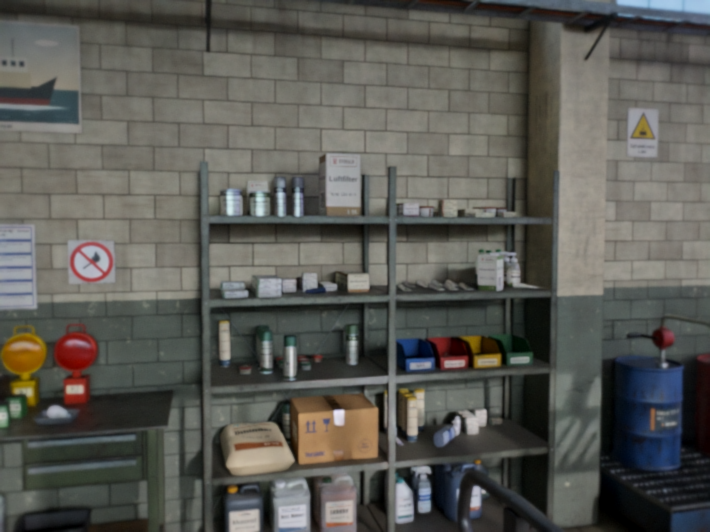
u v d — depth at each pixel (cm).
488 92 368.4
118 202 322.0
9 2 304.8
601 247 352.8
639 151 395.1
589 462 358.7
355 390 358.7
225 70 331.3
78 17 312.6
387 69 352.8
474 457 322.4
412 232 361.8
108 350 324.8
